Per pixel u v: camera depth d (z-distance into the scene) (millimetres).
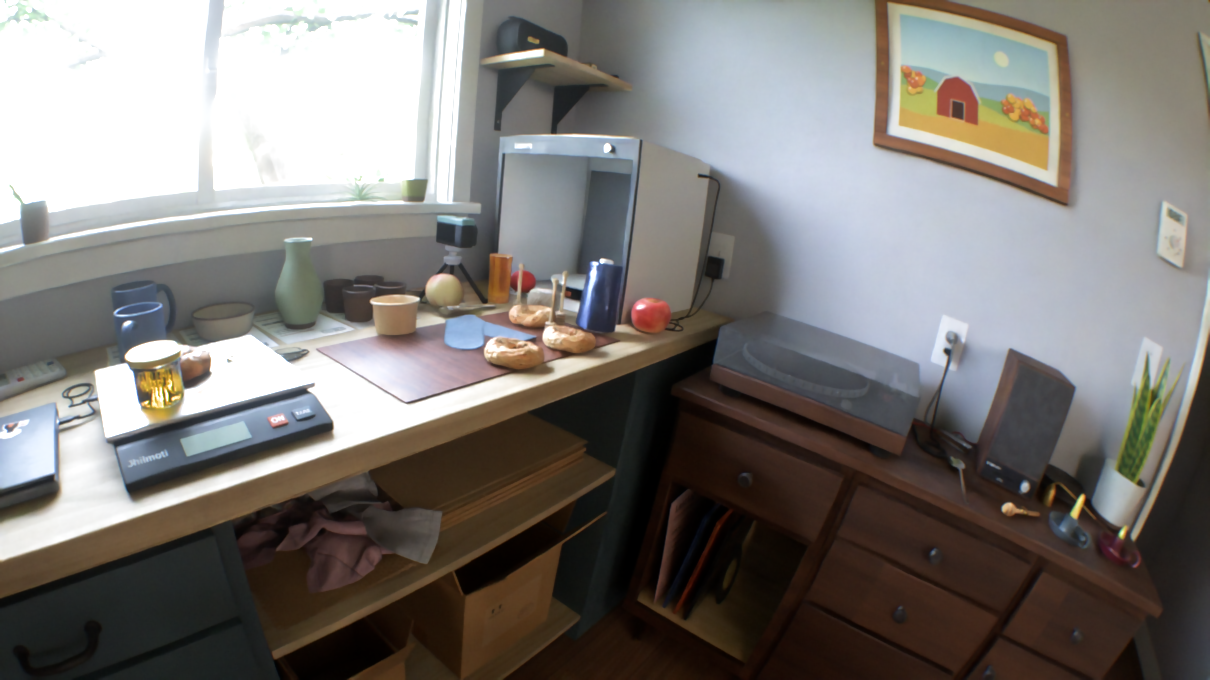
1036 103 505
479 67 1163
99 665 398
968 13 537
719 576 1272
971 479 678
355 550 775
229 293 956
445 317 1041
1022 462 596
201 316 837
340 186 1127
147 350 488
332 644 1050
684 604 1242
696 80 1148
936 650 647
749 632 1134
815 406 822
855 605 785
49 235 678
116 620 406
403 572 775
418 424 603
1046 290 629
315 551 757
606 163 1393
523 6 1168
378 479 953
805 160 1013
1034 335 676
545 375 776
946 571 634
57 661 358
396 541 825
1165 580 632
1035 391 561
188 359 563
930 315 879
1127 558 359
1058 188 529
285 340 851
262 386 573
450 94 1150
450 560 810
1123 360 479
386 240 1181
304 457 514
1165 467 373
